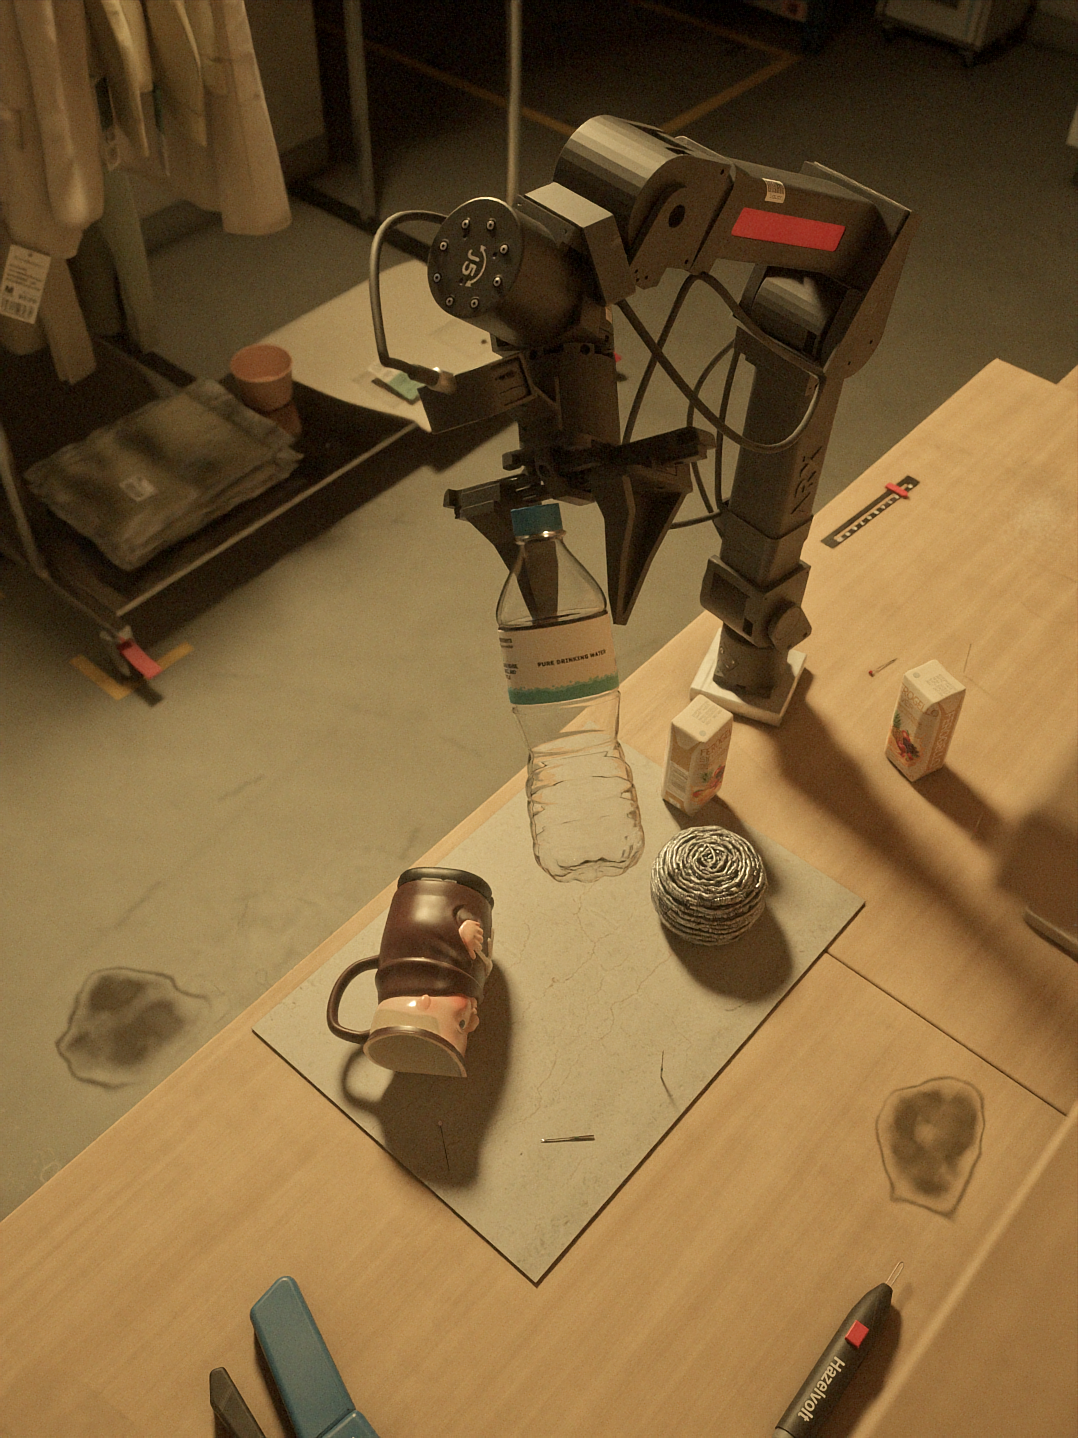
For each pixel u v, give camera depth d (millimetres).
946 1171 974
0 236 2370
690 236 790
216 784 2204
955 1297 338
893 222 915
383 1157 972
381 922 1096
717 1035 1037
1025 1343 331
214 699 2323
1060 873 145
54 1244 929
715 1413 868
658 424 2840
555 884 1123
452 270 733
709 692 1246
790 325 967
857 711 1257
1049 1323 334
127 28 1694
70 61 1684
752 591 1126
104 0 1644
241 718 2296
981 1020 1053
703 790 1141
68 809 2166
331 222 3333
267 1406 866
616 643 2428
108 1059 1889
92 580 2330
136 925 2030
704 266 817
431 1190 958
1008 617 1340
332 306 2867
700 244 807
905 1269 929
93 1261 922
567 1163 970
